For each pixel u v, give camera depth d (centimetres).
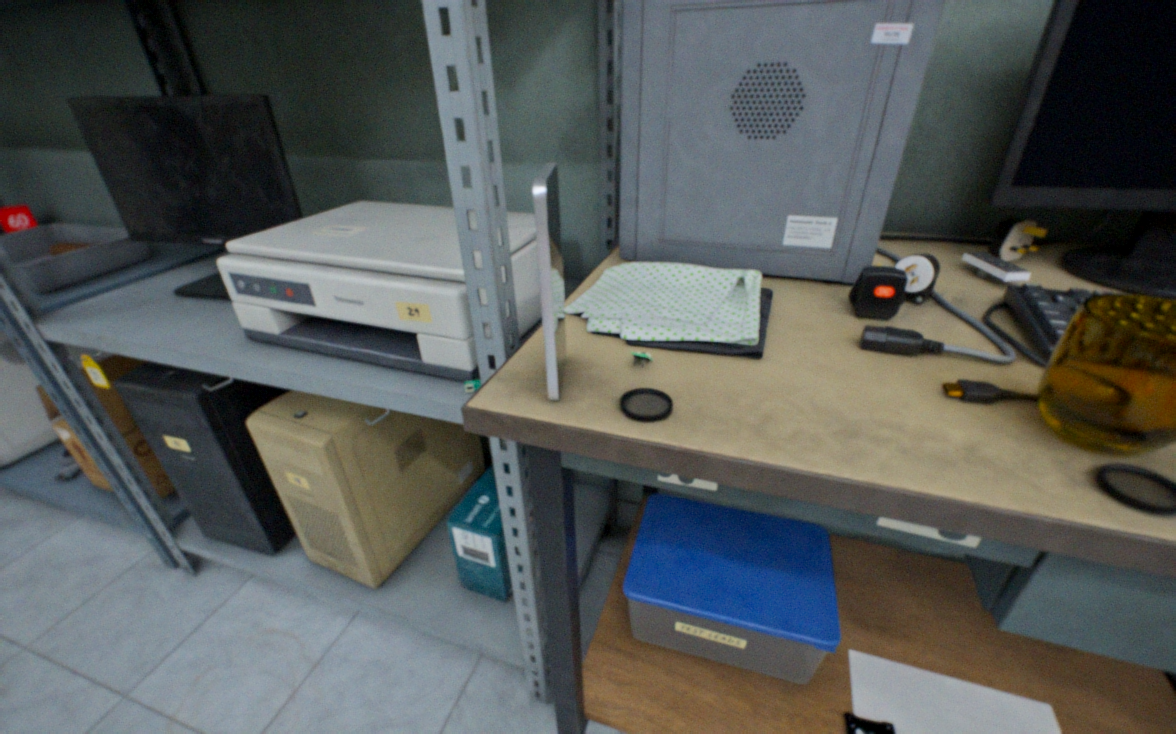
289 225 79.5
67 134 125.0
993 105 66.9
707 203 59.4
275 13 92.4
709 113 54.8
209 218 90.2
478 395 41.7
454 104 43.6
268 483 104.0
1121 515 29.4
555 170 36.8
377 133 97.7
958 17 63.8
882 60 47.9
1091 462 33.2
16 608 113.8
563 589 54.4
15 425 136.4
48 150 130.1
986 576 40.9
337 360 72.5
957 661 78.7
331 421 86.0
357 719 92.6
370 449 91.4
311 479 88.3
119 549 127.2
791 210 56.9
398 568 105.6
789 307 54.8
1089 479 31.9
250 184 85.0
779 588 75.2
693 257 63.1
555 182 36.8
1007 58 64.2
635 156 59.3
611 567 119.1
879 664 78.6
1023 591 36.2
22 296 86.5
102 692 97.8
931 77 67.5
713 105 54.3
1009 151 54.2
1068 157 53.1
